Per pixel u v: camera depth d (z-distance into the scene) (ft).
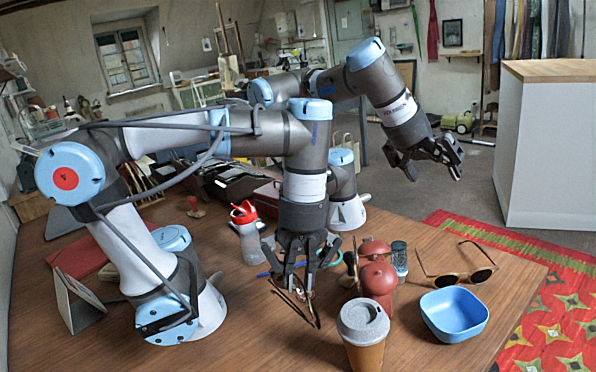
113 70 17.732
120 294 2.513
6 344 2.136
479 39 11.259
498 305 1.882
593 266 5.013
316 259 1.672
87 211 1.178
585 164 5.385
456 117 12.097
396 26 13.579
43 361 1.935
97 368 1.863
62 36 13.543
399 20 13.353
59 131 8.762
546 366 3.698
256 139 1.304
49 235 3.551
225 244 2.974
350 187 2.785
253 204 3.646
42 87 14.870
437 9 11.946
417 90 14.105
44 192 1.109
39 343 2.091
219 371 1.771
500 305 1.879
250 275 2.515
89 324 2.225
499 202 7.362
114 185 1.275
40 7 11.817
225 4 17.838
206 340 1.989
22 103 13.042
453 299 1.922
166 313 1.444
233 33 20.031
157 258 1.461
